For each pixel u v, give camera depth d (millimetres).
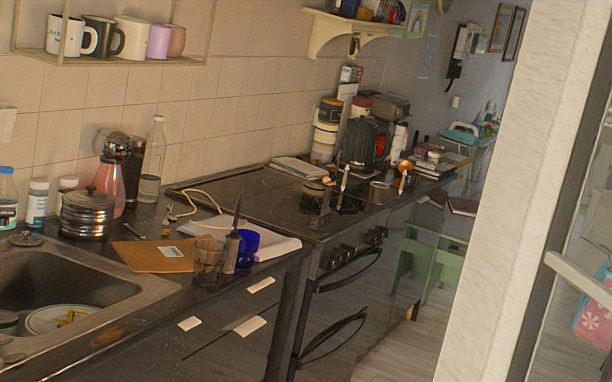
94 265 1917
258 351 2375
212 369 2119
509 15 6601
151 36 2166
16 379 1405
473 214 4185
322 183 3179
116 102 2244
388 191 3336
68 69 2030
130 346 1667
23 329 1851
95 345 1580
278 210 2658
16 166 1961
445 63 5268
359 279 3044
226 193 2682
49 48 1882
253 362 2364
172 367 1900
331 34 3264
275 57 3040
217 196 2626
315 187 3045
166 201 2489
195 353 2001
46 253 1924
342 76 3635
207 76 2639
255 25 2844
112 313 1717
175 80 2477
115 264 1953
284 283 2408
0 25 1799
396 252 3475
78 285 1920
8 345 1495
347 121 3461
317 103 3526
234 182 2826
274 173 3078
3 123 1729
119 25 2044
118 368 1682
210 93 2686
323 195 2970
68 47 1891
